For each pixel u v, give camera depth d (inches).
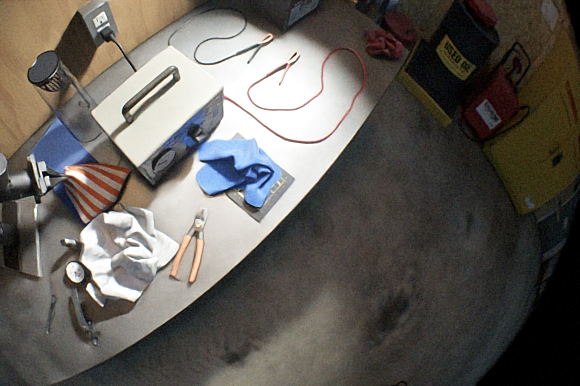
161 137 21.25
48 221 23.59
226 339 45.98
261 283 51.85
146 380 39.54
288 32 33.56
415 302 45.47
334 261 53.17
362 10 38.20
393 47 31.17
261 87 30.05
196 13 35.02
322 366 40.85
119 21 27.59
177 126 21.66
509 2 34.43
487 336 26.58
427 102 67.68
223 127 28.10
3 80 20.04
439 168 61.19
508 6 35.76
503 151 50.93
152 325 19.71
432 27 70.93
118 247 22.76
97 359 17.17
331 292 49.97
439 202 56.96
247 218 24.31
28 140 27.45
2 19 16.16
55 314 19.06
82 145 27.27
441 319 40.56
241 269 53.32
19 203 23.59
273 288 51.25
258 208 24.57
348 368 39.39
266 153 26.73
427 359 34.08
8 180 15.51
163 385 39.15
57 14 20.85
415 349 37.74
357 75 30.90
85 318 19.38
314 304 49.00
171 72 21.70
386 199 58.65
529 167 39.32
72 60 26.12
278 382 39.63
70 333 18.26
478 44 43.13
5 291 19.12
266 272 52.90
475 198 55.90
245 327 47.30
